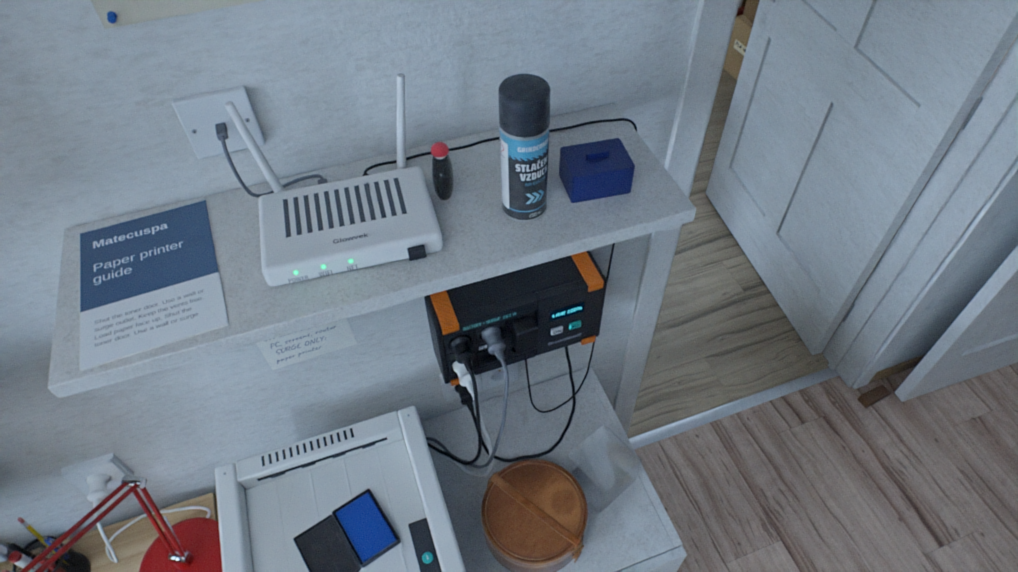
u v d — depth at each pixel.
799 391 2.302
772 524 2.006
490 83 0.866
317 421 1.300
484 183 0.849
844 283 2.128
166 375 1.054
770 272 2.549
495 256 0.768
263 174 0.846
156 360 0.682
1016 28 1.419
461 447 1.393
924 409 2.256
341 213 0.765
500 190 0.841
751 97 2.437
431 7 0.762
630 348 1.507
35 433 1.045
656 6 0.869
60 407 1.022
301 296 0.731
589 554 1.252
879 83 1.804
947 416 2.238
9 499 1.142
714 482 2.092
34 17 0.627
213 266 0.756
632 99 0.973
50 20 0.634
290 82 0.768
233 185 0.842
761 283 2.616
